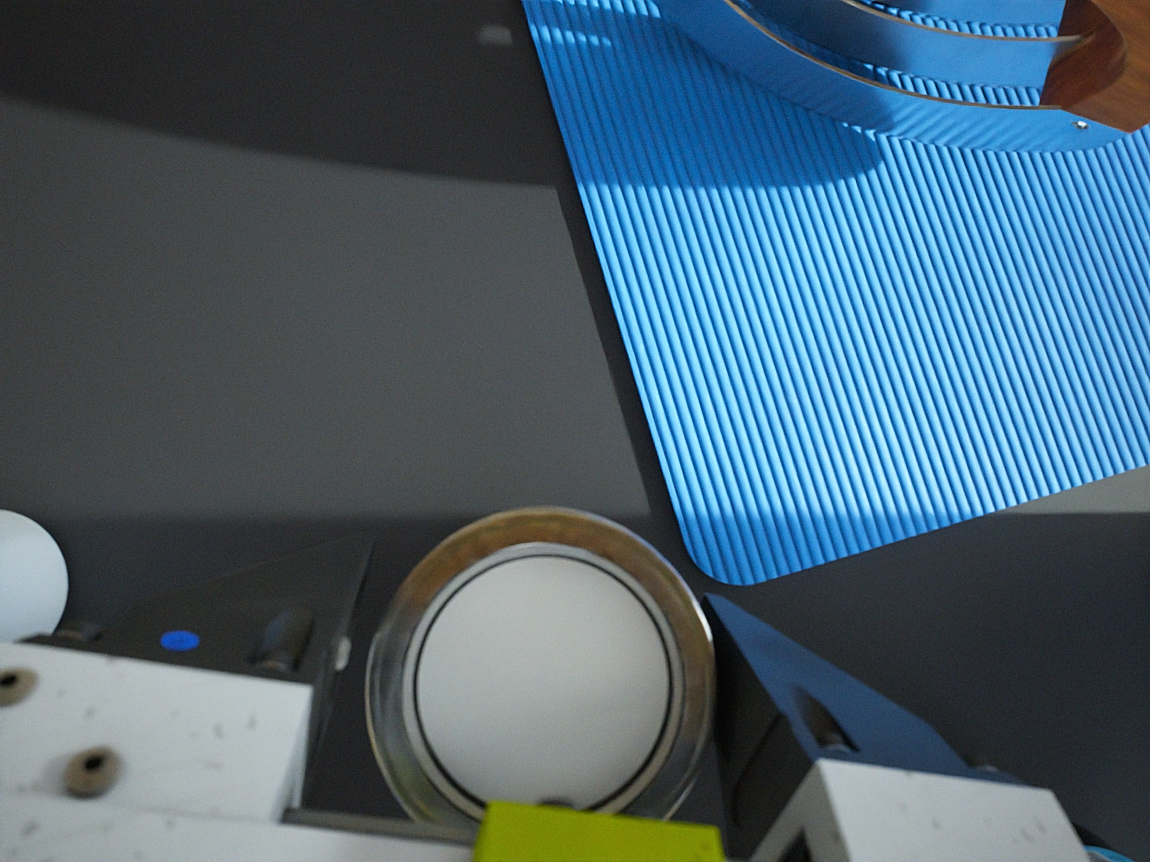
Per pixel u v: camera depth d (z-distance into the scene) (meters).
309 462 0.249
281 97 0.267
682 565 0.250
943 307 0.264
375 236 0.261
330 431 0.251
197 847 0.087
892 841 0.112
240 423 0.250
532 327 0.259
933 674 0.249
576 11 0.273
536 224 0.264
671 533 0.251
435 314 0.258
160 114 0.264
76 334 0.252
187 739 0.098
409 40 0.272
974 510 0.254
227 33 0.269
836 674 0.157
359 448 0.251
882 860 0.109
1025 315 0.265
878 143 0.271
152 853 0.085
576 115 0.268
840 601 0.251
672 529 0.252
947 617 0.252
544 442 0.254
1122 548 0.258
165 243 0.257
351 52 0.270
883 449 0.256
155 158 0.262
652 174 0.266
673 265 0.261
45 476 0.245
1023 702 0.249
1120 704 0.250
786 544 0.250
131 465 0.247
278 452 0.249
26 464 0.245
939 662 0.249
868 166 0.270
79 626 0.112
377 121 0.267
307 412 0.252
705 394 0.256
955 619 0.252
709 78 0.272
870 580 0.252
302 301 0.257
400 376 0.255
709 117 0.270
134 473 0.246
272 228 0.260
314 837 0.091
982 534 0.256
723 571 0.247
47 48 0.265
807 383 0.258
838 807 0.114
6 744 0.092
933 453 0.256
